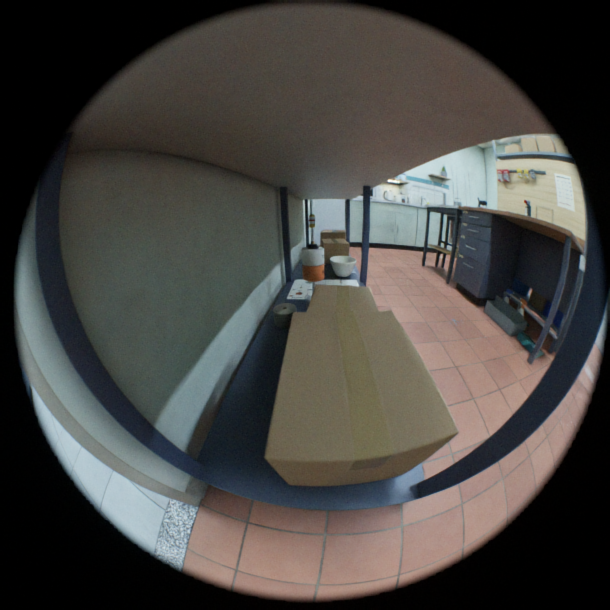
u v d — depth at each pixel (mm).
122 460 101
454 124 129
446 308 1153
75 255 90
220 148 283
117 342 175
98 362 103
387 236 2985
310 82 110
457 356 721
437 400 194
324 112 188
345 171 612
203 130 184
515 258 889
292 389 240
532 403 59
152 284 261
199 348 408
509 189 795
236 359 608
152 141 143
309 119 213
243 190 597
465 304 1189
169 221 285
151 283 258
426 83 69
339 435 175
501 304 927
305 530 204
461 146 188
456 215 1283
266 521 223
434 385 218
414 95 101
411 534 131
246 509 249
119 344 179
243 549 118
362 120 205
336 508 194
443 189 2805
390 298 1333
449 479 132
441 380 618
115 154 101
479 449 109
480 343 764
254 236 749
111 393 112
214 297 483
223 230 505
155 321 269
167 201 265
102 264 145
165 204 262
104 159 84
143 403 205
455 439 370
